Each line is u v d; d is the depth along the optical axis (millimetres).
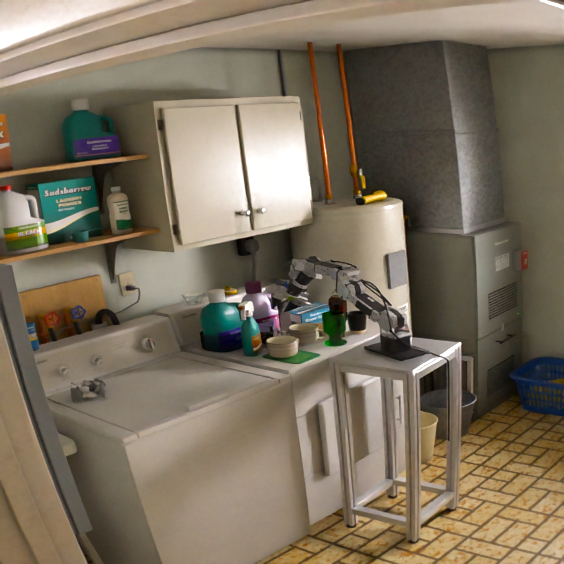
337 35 2937
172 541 2221
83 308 2673
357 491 2996
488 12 2337
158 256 3063
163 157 2629
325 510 2855
